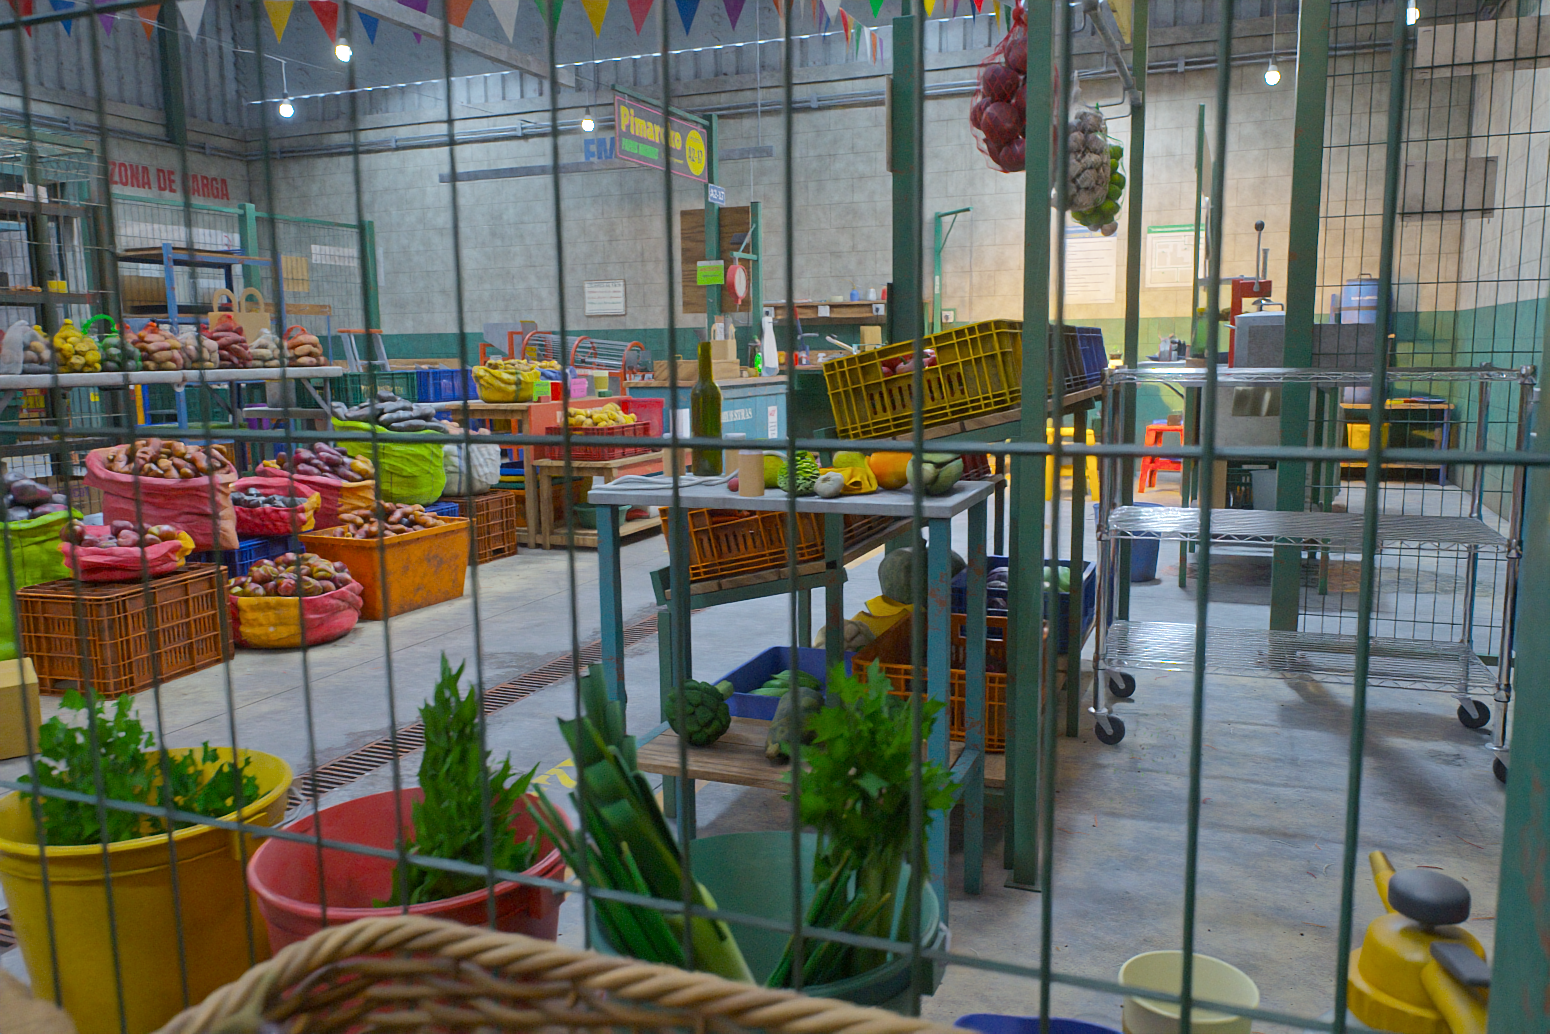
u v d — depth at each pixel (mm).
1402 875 677
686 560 2288
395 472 5073
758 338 8032
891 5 9554
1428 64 3296
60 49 10281
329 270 11894
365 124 11451
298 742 3040
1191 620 4241
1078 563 2927
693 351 10502
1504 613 2587
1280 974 1858
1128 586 3746
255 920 1000
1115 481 3239
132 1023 941
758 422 7472
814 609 4506
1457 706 3204
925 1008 1777
